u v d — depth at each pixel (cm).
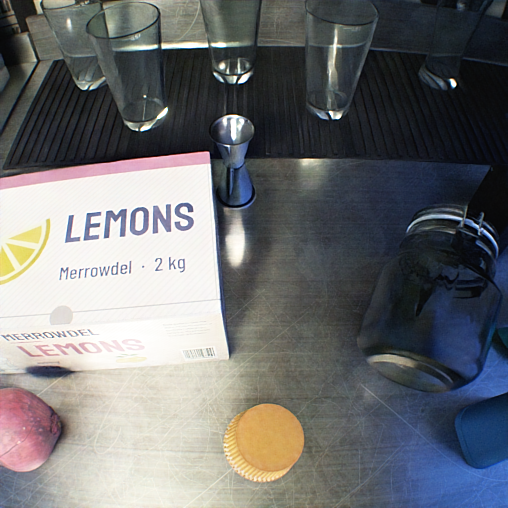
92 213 35.4
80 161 53.1
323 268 45.2
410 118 56.5
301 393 38.6
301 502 33.7
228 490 34.3
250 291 43.9
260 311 42.8
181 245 33.7
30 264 32.9
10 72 65.3
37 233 34.5
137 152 53.6
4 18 58.9
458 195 50.2
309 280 44.5
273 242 46.8
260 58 63.8
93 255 33.3
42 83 62.4
